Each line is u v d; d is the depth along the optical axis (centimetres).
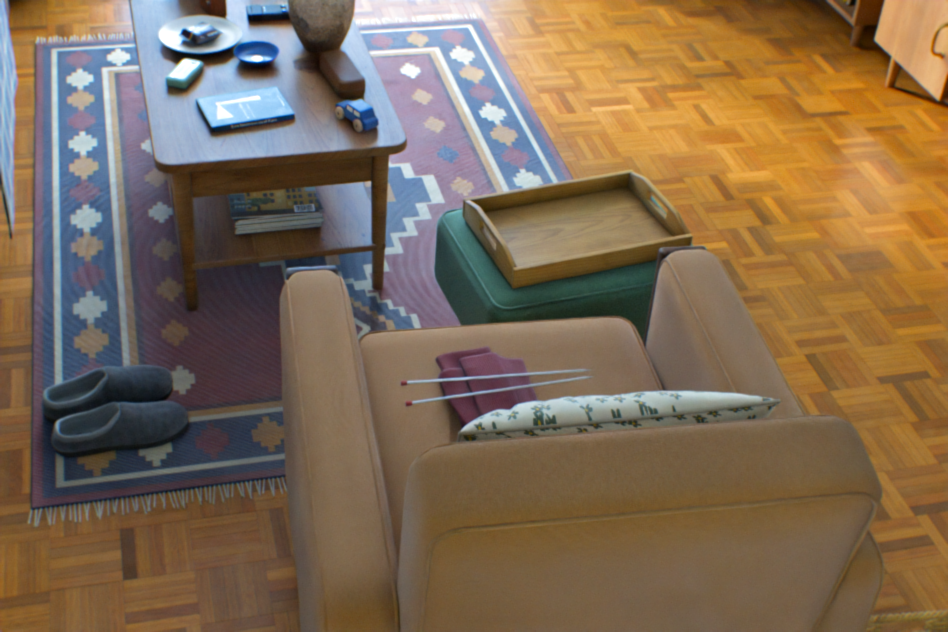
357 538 178.3
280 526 259.3
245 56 319.6
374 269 316.6
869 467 159.5
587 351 238.3
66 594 243.3
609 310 269.0
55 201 342.8
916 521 269.6
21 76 395.0
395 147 292.0
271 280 321.1
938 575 258.4
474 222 276.2
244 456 273.1
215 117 294.1
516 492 151.7
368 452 192.9
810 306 325.5
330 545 177.4
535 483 152.8
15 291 313.3
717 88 412.6
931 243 350.4
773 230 351.2
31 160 358.8
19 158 359.3
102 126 373.6
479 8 448.9
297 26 318.1
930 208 364.0
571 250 273.2
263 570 250.3
